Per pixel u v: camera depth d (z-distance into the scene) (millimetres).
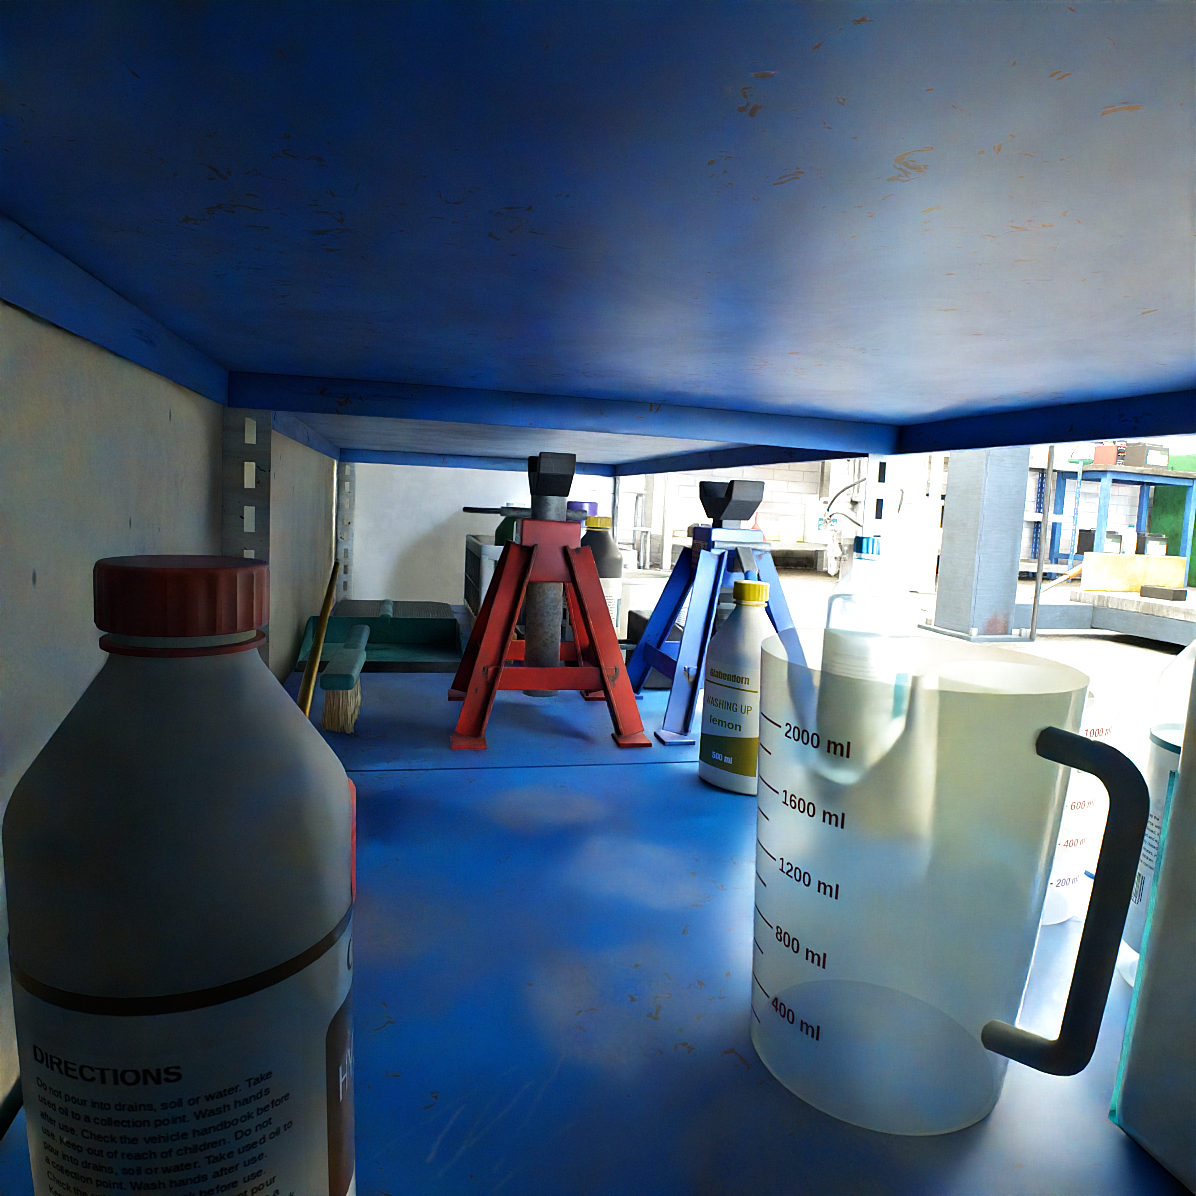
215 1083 170
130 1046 163
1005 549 2531
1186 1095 284
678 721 869
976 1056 309
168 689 177
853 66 163
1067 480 5896
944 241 265
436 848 568
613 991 408
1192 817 291
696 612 902
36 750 343
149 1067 164
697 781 739
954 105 175
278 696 198
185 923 164
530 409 714
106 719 173
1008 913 300
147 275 357
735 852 587
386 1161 290
